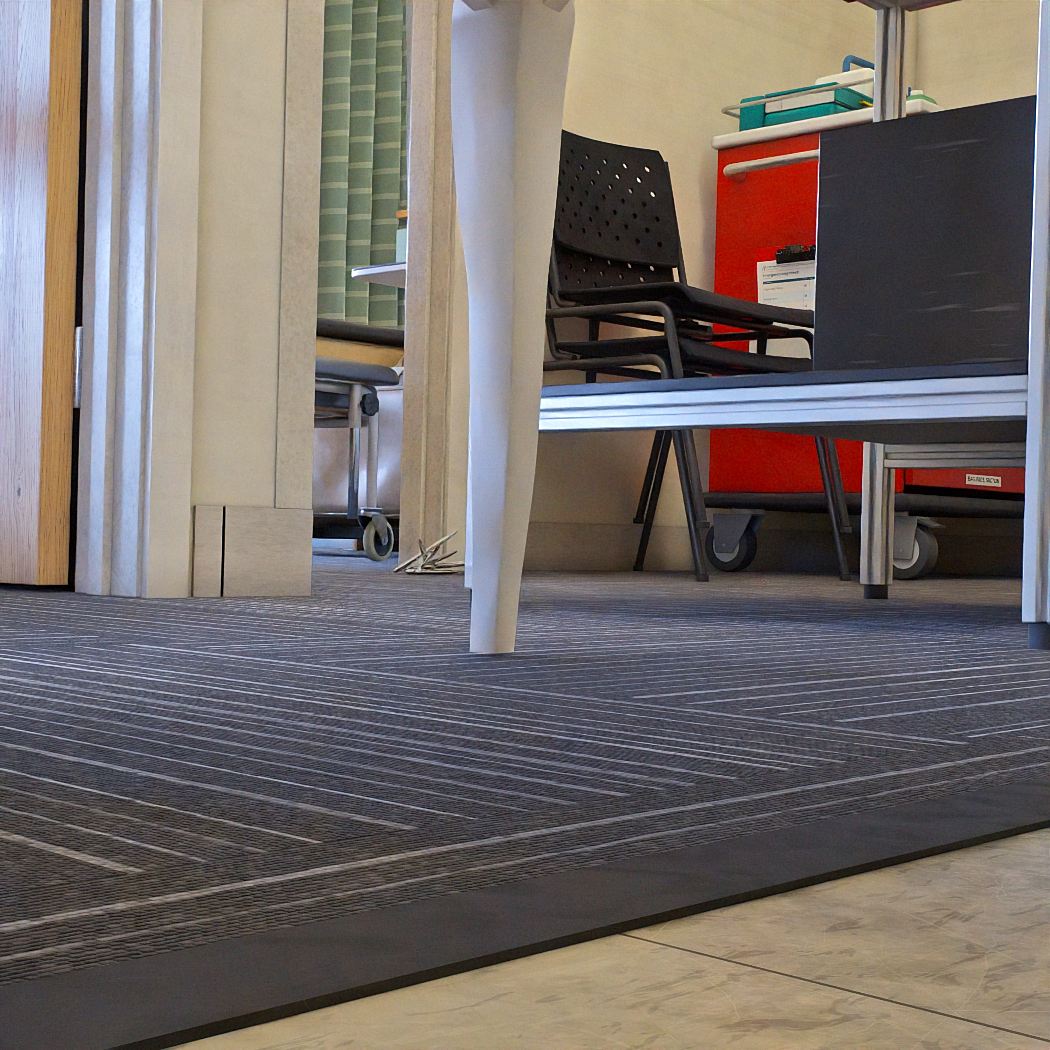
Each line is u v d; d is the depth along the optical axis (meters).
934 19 4.505
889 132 1.778
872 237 1.789
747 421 1.479
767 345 3.623
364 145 5.730
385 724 0.680
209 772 0.537
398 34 5.811
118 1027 0.256
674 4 3.753
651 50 3.695
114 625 1.273
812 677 0.968
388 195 5.813
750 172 3.702
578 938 0.324
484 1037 0.263
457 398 3.252
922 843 0.430
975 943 0.334
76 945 0.316
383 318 5.810
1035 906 0.369
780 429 2.036
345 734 0.644
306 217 1.896
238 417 1.834
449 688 0.840
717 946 0.325
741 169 3.621
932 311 1.739
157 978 0.284
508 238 1.021
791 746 0.645
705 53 3.841
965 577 3.899
